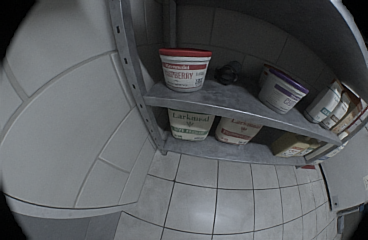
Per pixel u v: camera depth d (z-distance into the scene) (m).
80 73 0.111
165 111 0.739
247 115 0.239
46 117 0.060
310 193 0.366
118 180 0.279
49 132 0.068
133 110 0.340
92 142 0.175
